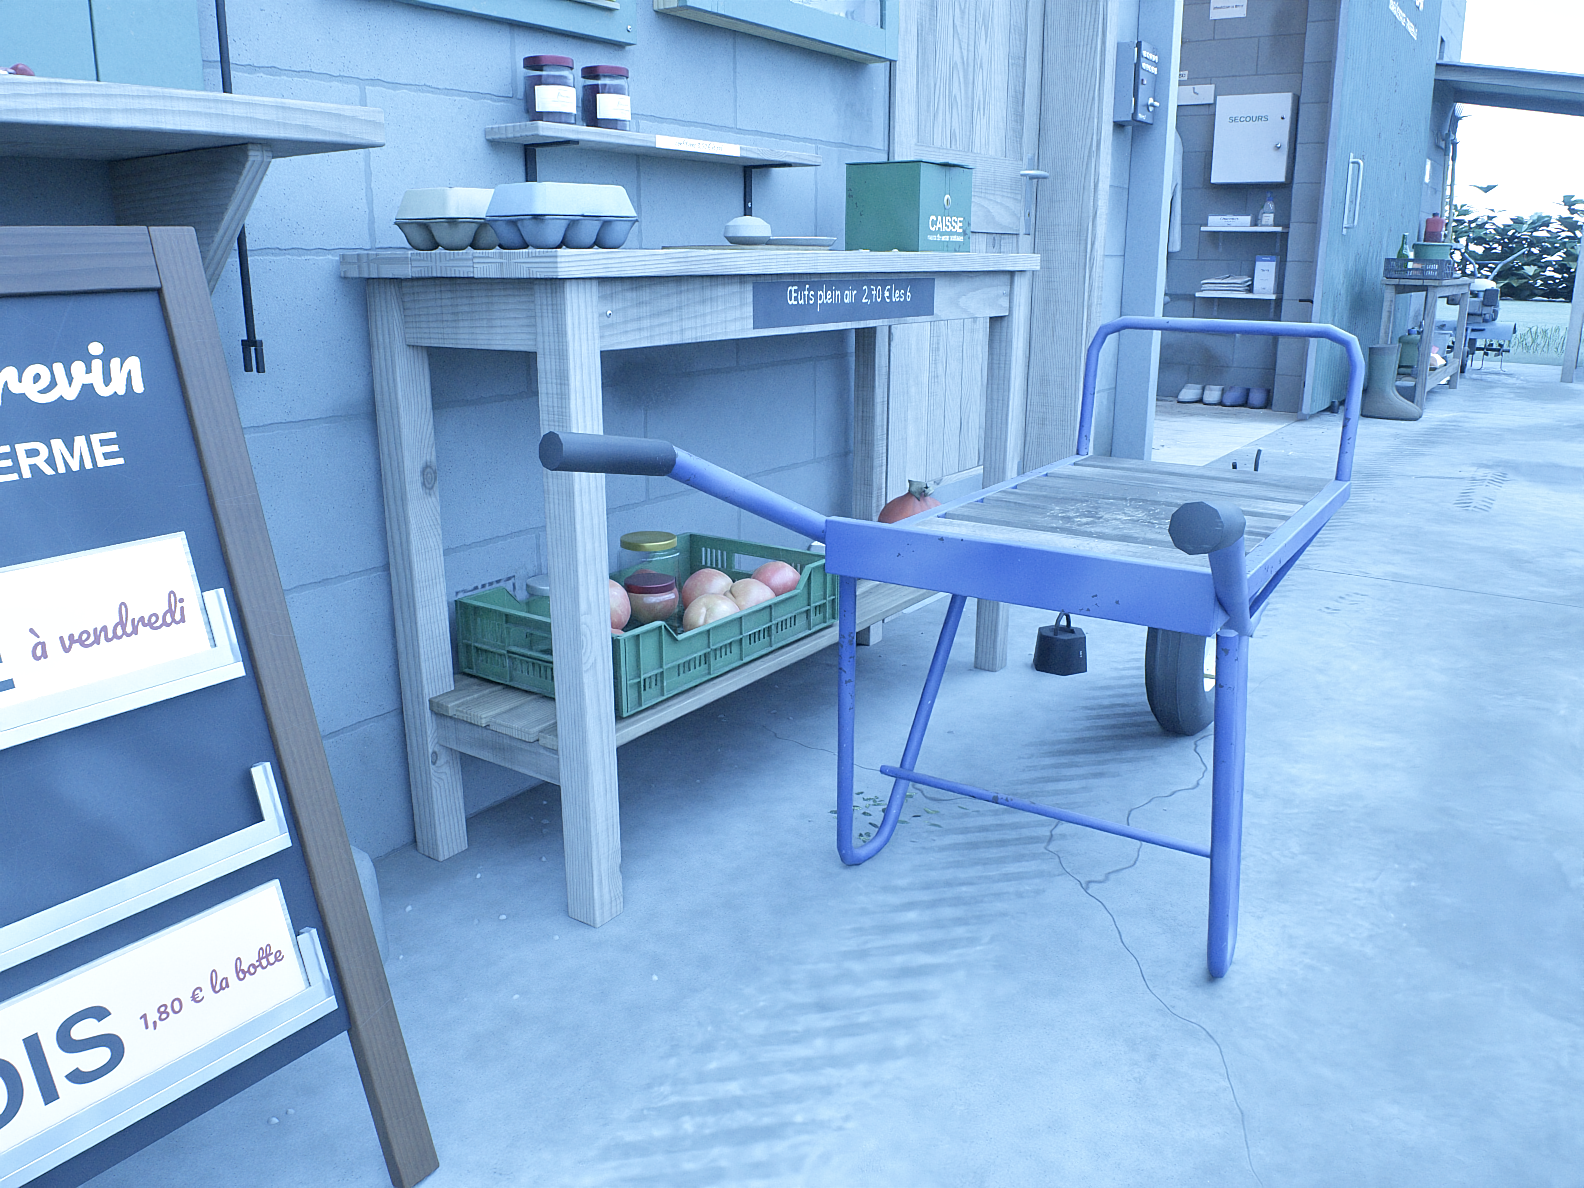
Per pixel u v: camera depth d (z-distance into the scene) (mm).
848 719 1491
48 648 829
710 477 1211
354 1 1377
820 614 1821
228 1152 1070
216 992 905
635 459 1127
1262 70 6379
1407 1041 1227
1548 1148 1066
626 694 1464
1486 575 3086
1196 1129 1107
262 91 1303
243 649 956
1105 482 1798
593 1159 1073
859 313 1747
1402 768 1903
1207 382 6940
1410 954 1386
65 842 833
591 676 1373
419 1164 1035
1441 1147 1074
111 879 857
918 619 2702
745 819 1740
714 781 1866
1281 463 4790
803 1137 1103
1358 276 6531
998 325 2188
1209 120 6597
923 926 1459
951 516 1559
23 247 833
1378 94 6320
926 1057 1216
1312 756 1953
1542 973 1340
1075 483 1754
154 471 909
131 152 1100
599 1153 1080
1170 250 6773
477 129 1559
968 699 2213
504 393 1673
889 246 2073
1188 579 1141
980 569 1263
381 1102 1011
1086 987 1333
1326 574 3092
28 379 837
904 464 2633
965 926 1459
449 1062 1204
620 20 1708
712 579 1784
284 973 952
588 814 1411
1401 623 2672
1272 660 2425
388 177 1459
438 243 1370
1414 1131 1096
